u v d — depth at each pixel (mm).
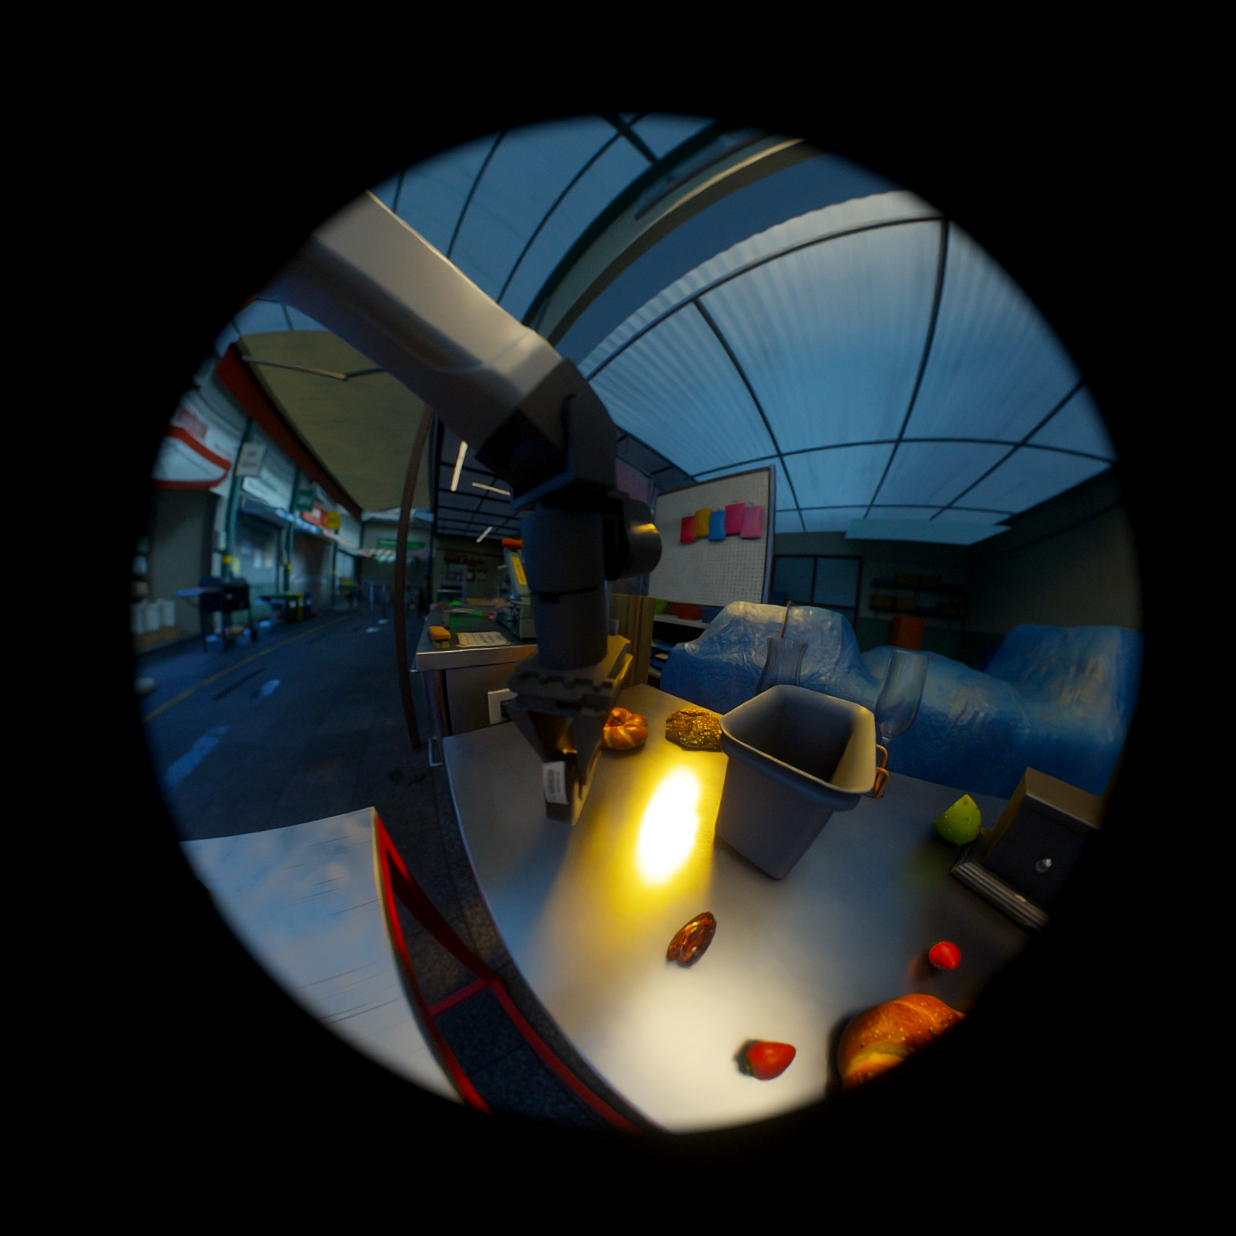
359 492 2010
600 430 112
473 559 6568
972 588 1987
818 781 111
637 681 783
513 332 65
